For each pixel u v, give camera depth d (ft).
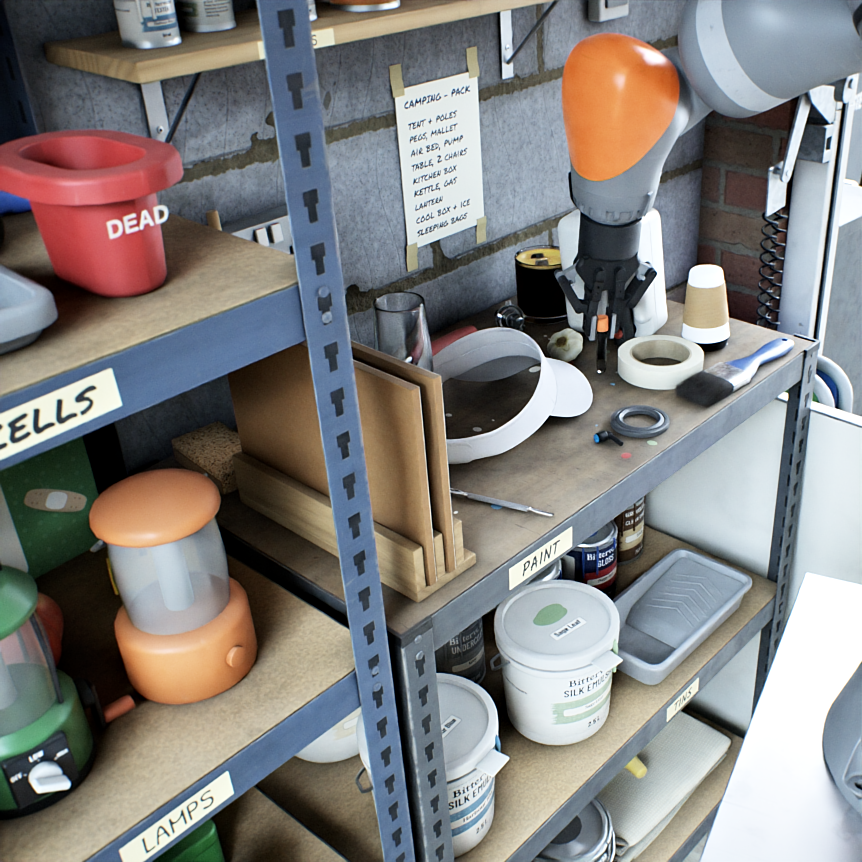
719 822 2.968
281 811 4.162
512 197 5.153
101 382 2.118
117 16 3.121
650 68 3.688
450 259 4.957
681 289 6.678
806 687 3.416
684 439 4.145
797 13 3.152
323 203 2.394
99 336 2.186
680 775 5.876
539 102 5.080
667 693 4.915
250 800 4.211
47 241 2.366
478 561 3.467
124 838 2.564
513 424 3.905
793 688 3.413
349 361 2.615
